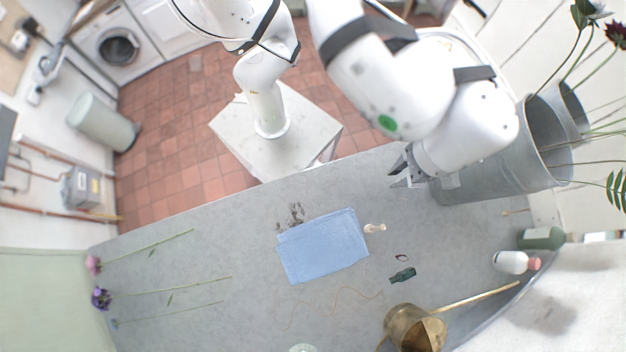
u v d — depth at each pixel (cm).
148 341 42.3
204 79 161.8
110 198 133.5
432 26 183.1
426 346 36.6
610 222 21.6
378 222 50.5
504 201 51.5
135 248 48.2
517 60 43.8
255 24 32.8
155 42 139.6
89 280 45.4
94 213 103.5
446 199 46.6
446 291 46.4
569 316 18.4
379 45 12.6
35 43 48.5
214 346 43.3
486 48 54.2
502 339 28.3
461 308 45.1
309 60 164.9
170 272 47.2
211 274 47.5
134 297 45.1
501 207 51.1
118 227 133.7
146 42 135.3
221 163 144.9
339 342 44.1
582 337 11.7
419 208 51.2
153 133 150.8
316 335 44.6
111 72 140.2
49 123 75.7
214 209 50.9
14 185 46.2
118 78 151.6
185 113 154.3
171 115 154.2
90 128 102.0
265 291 46.9
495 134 14.3
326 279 47.6
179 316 44.7
